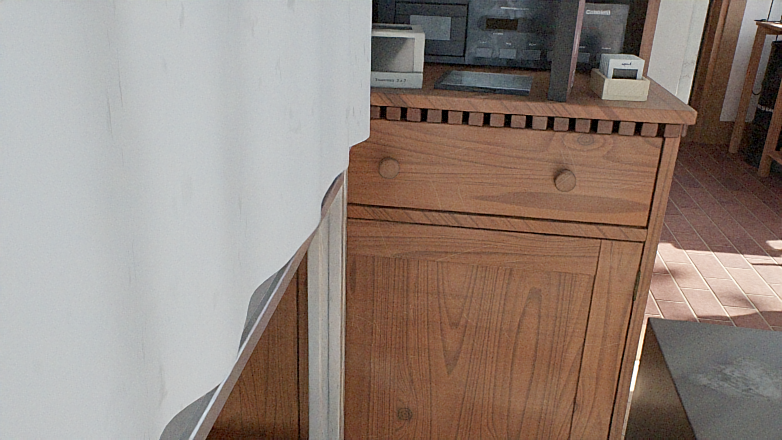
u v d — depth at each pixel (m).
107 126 0.229
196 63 0.311
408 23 1.194
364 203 1.060
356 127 0.842
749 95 3.768
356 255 1.102
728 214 2.938
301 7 0.496
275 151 0.476
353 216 1.069
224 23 0.345
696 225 2.801
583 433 1.163
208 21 0.315
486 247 1.061
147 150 0.294
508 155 1.003
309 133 0.543
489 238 1.055
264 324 0.564
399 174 1.035
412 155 1.022
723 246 2.603
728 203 3.073
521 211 1.032
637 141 0.972
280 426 1.240
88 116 0.210
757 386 1.084
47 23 0.188
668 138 0.965
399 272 1.104
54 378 0.210
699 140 4.077
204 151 0.327
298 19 0.492
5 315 0.191
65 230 0.204
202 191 0.331
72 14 0.199
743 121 3.821
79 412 0.221
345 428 1.232
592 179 1.001
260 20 0.430
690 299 2.184
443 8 1.177
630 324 1.077
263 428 1.255
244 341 0.515
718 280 2.323
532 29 1.177
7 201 0.185
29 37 0.182
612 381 1.119
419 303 1.120
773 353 1.177
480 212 1.041
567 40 0.931
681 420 1.026
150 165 0.298
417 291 1.112
